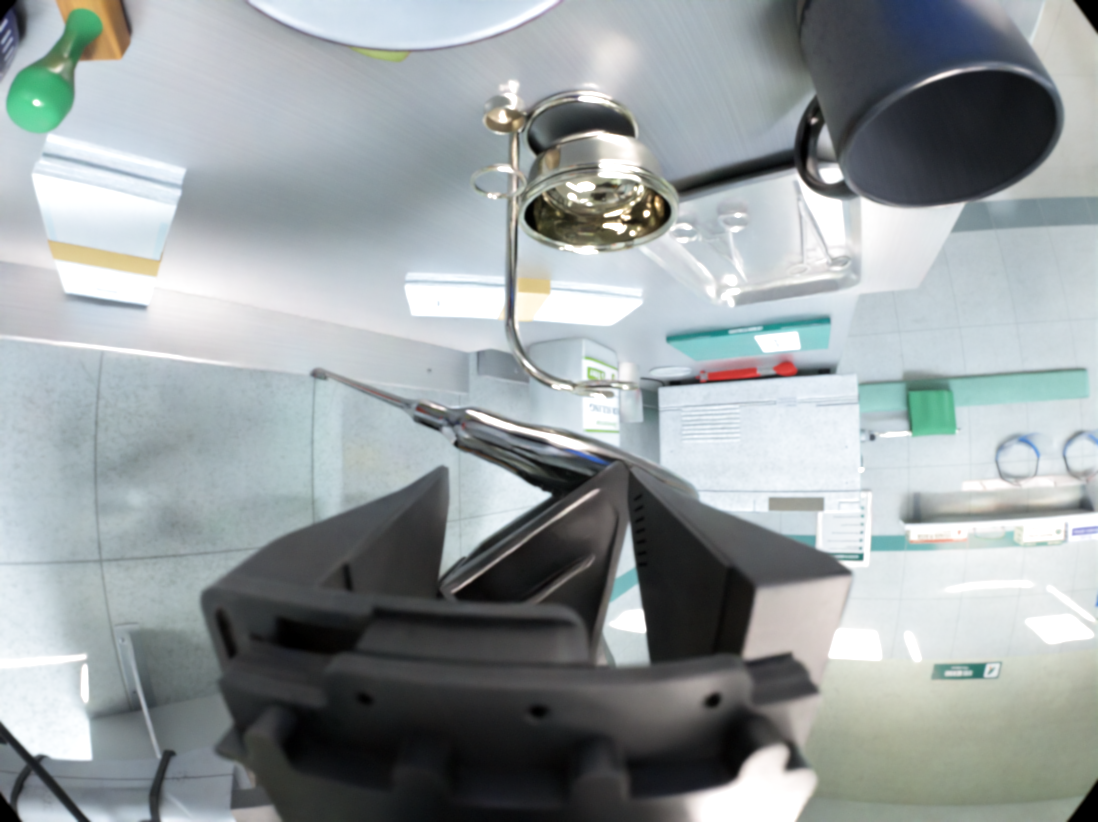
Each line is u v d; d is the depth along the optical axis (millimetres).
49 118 67
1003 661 1043
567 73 169
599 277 442
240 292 424
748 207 282
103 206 170
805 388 1065
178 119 154
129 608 330
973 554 1232
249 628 51
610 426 844
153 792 103
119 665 301
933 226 257
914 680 1290
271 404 520
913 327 1471
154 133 157
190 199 230
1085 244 906
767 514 1823
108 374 340
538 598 148
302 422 558
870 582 1503
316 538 73
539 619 53
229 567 447
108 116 129
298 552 66
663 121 201
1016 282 1158
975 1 52
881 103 83
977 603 1183
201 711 347
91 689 263
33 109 59
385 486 669
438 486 120
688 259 381
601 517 155
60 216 161
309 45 134
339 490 599
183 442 416
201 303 417
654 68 163
